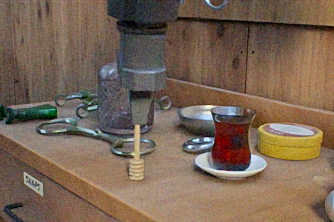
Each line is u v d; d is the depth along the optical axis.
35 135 0.930
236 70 1.071
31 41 1.840
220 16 1.058
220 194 0.668
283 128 0.860
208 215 0.602
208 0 1.018
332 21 0.857
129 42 0.620
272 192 0.679
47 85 1.789
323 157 0.836
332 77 0.895
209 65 1.133
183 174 0.741
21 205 0.926
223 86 1.108
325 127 0.886
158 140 0.915
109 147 0.866
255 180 0.723
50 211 0.836
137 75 0.619
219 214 0.606
